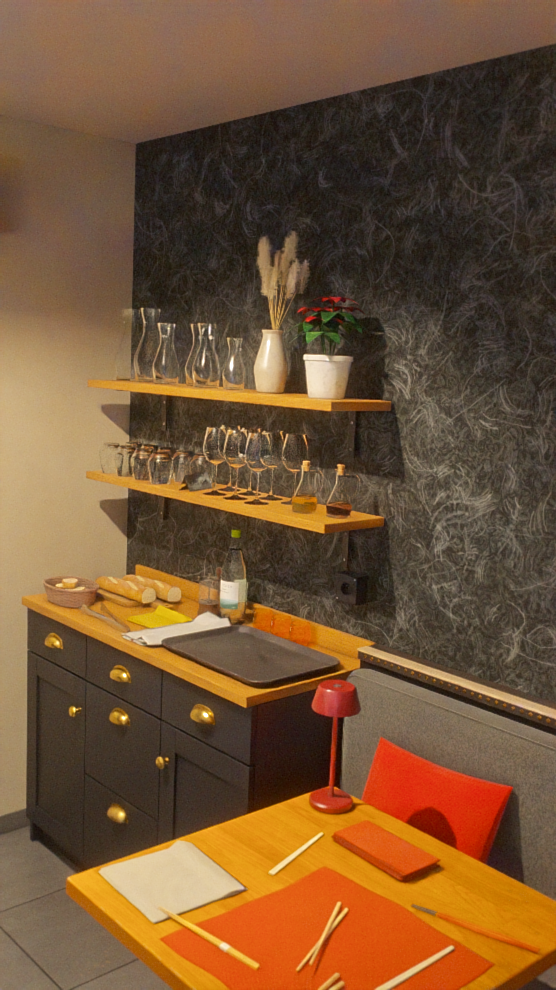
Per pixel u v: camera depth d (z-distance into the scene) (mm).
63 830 3240
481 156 2382
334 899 1807
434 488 2559
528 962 1643
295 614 3001
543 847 2173
